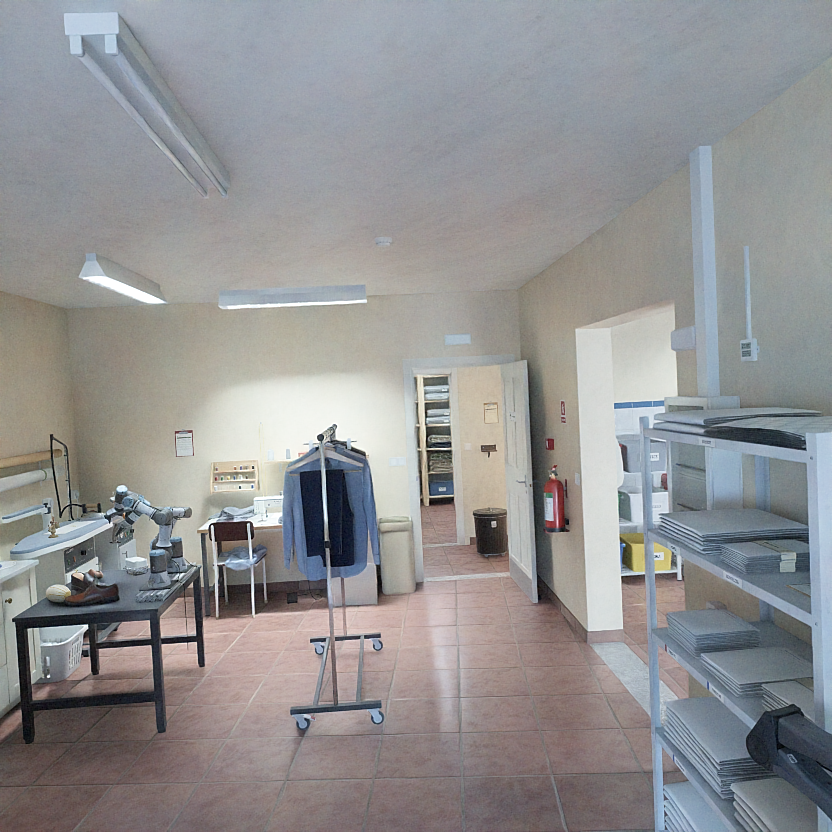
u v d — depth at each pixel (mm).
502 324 6629
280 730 3838
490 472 8135
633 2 1695
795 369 2298
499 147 2676
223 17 1670
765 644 2293
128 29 1693
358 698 3907
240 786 3302
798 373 2282
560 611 5603
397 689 4290
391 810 3052
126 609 3856
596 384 4820
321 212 3496
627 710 3867
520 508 6129
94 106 2129
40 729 3994
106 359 6443
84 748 3745
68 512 6047
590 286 4415
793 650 2232
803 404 2264
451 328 6604
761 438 1699
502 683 4301
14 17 1626
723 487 2668
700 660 2136
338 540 3852
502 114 2353
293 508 4079
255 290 5825
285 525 4038
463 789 3189
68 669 4742
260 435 6541
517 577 6363
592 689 4153
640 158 2895
